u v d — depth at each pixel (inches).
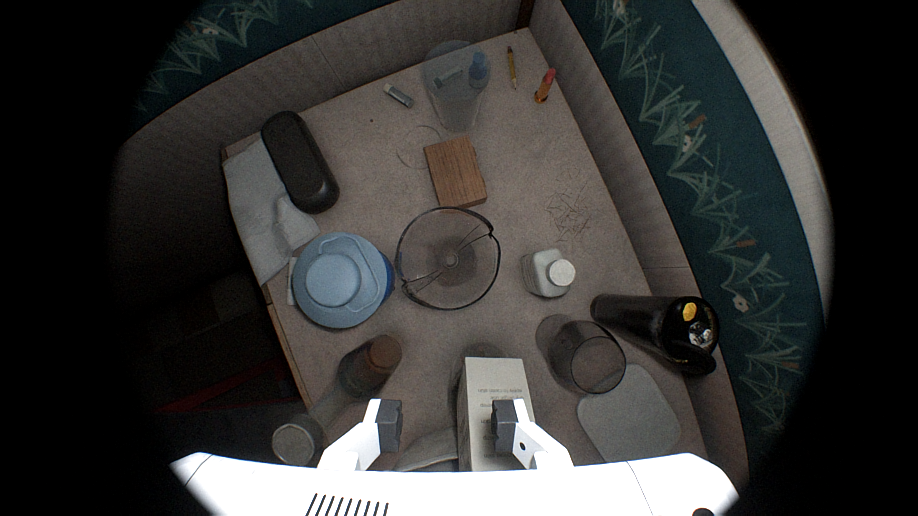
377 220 18.17
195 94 17.05
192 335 54.47
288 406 22.74
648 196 17.82
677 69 12.20
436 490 3.69
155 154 19.73
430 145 17.01
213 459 3.73
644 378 17.38
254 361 54.20
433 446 15.05
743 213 11.90
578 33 17.51
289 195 18.21
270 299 17.80
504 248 18.14
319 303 13.02
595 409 17.22
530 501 3.57
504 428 5.33
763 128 9.09
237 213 17.78
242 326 54.63
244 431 22.51
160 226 29.12
